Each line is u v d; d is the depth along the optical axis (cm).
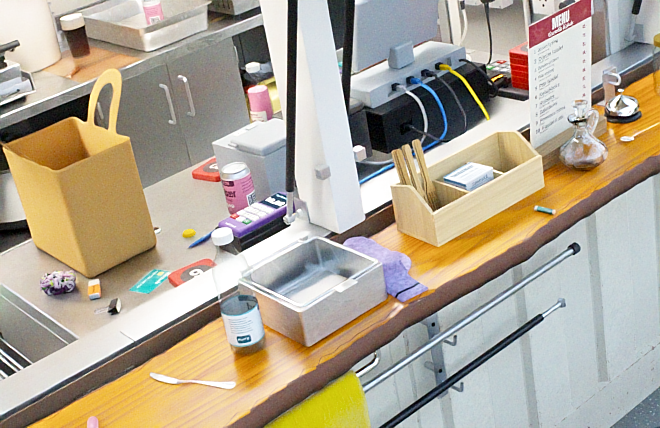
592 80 261.8
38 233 240.0
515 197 215.2
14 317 233.7
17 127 429.0
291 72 195.6
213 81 401.5
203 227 238.4
